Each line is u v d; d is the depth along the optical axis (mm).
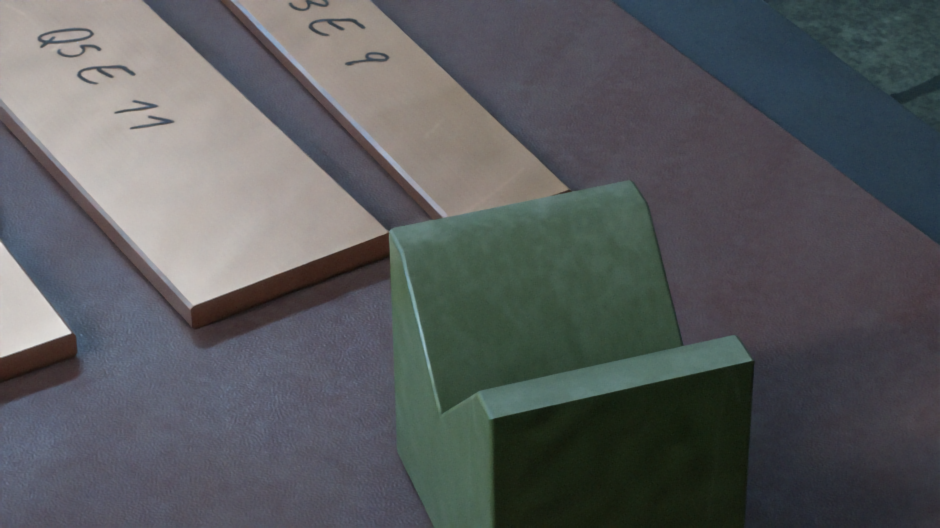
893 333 586
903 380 573
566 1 698
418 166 630
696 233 616
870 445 556
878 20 2438
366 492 547
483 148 636
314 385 574
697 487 504
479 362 518
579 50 679
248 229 609
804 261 607
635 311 526
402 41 674
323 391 573
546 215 527
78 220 623
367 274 605
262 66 675
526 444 484
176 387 574
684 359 491
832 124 673
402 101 652
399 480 550
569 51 679
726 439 499
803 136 668
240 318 593
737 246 612
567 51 679
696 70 671
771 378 574
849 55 2392
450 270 520
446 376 516
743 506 510
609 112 656
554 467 489
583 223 527
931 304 594
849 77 690
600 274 526
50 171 637
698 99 660
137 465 554
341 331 589
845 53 2395
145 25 679
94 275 606
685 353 492
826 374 575
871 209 623
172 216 613
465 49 680
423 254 519
